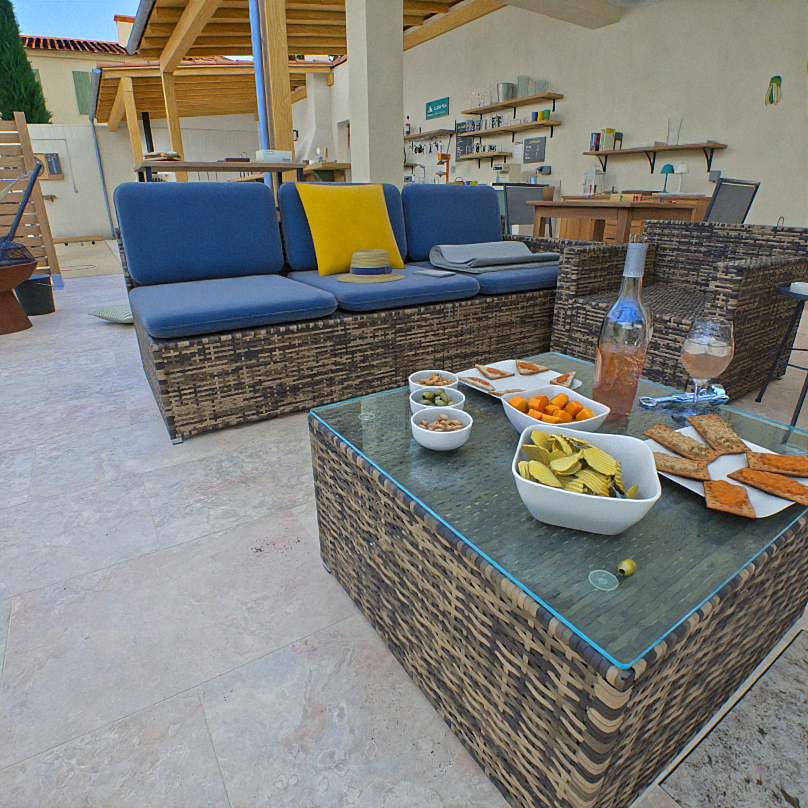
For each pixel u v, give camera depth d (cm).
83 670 80.4
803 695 74.5
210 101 1055.8
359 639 87.4
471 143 627.2
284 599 96.4
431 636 67.9
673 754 63.2
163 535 115.0
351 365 185.0
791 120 340.4
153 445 158.3
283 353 168.4
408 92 716.2
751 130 364.1
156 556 108.0
